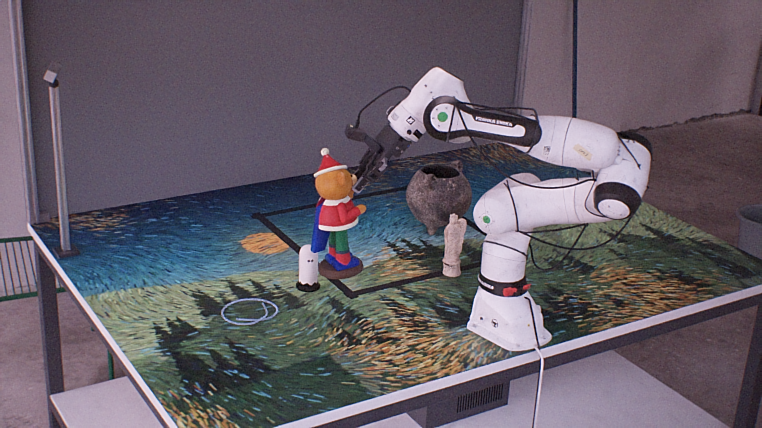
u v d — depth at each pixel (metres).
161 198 3.424
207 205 3.391
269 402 2.380
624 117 6.776
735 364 4.234
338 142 3.700
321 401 2.393
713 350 4.329
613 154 2.338
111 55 3.168
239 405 2.364
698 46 6.887
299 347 2.606
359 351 2.602
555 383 3.605
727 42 7.014
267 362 2.536
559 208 2.516
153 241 3.127
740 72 7.187
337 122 3.668
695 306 2.917
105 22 3.122
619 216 2.364
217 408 2.350
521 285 2.674
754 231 4.914
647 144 2.421
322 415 2.352
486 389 3.391
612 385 3.609
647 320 2.830
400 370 2.529
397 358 2.579
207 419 2.309
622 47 5.854
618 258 3.162
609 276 3.047
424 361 2.572
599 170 2.414
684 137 6.832
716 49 6.984
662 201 5.801
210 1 3.268
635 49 6.610
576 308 2.858
